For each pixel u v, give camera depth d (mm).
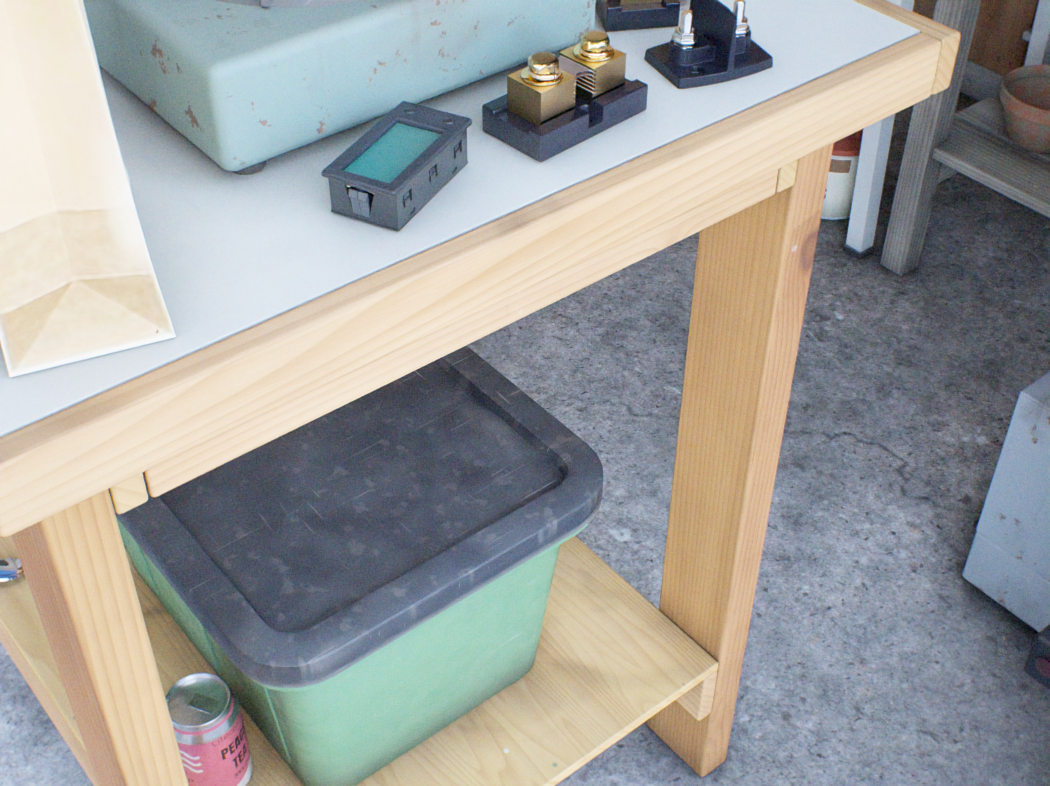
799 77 866
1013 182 1928
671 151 796
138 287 641
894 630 1611
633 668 1320
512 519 1110
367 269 707
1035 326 2052
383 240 727
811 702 1533
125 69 804
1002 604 1613
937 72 922
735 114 830
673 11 910
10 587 1394
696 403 1180
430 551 1094
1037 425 1458
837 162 2190
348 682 1096
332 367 695
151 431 640
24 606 1376
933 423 1887
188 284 697
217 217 743
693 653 1334
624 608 1377
